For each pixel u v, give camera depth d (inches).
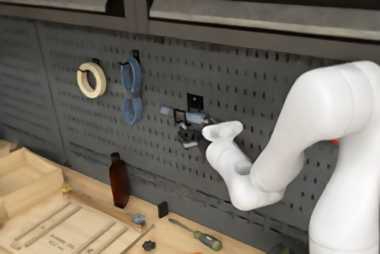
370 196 20.79
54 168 62.67
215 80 42.09
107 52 50.11
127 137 55.53
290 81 37.03
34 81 63.31
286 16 26.09
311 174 40.26
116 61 49.87
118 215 54.81
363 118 19.15
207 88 43.22
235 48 38.92
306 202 42.22
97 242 51.98
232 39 30.08
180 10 30.64
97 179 65.35
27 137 73.38
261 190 28.52
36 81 62.96
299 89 19.82
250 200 30.20
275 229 46.66
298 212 43.47
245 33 29.21
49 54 57.64
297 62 35.79
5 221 58.03
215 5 29.09
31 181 65.29
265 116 40.40
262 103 39.92
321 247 22.17
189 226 54.59
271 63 37.35
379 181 20.78
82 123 60.60
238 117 42.49
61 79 64.00
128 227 54.11
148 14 32.37
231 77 40.72
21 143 75.96
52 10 41.06
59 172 62.03
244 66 39.23
